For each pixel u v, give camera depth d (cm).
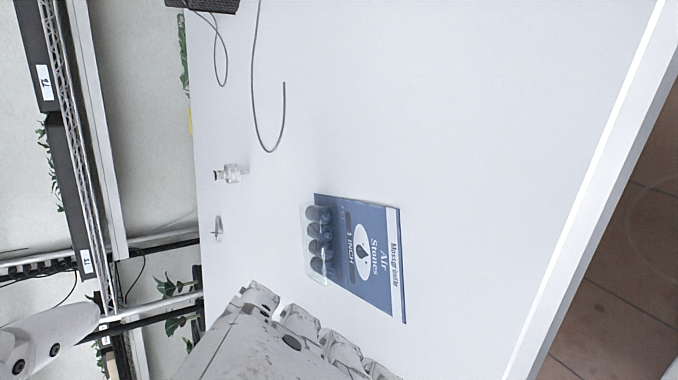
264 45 43.1
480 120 19.0
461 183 20.7
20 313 147.1
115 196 125.5
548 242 16.8
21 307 146.4
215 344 7.7
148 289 170.6
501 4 17.2
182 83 134.4
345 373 9.9
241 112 54.4
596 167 14.9
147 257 164.1
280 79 40.4
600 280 84.5
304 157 37.8
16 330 9.2
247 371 6.7
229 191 67.2
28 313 148.6
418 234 24.4
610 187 16.4
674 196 71.1
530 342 19.5
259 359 7.3
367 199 29.0
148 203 154.8
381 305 29.0
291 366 7.9
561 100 15.5
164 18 131.5
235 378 6.4
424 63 21.8
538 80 16.2
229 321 9.2
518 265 18.3
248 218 58.8
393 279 27.2
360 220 30.0
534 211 17.2
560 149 15.8
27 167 129.0
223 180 70.1
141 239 155.0
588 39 14.3
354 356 13.9
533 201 17.1
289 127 40.1
